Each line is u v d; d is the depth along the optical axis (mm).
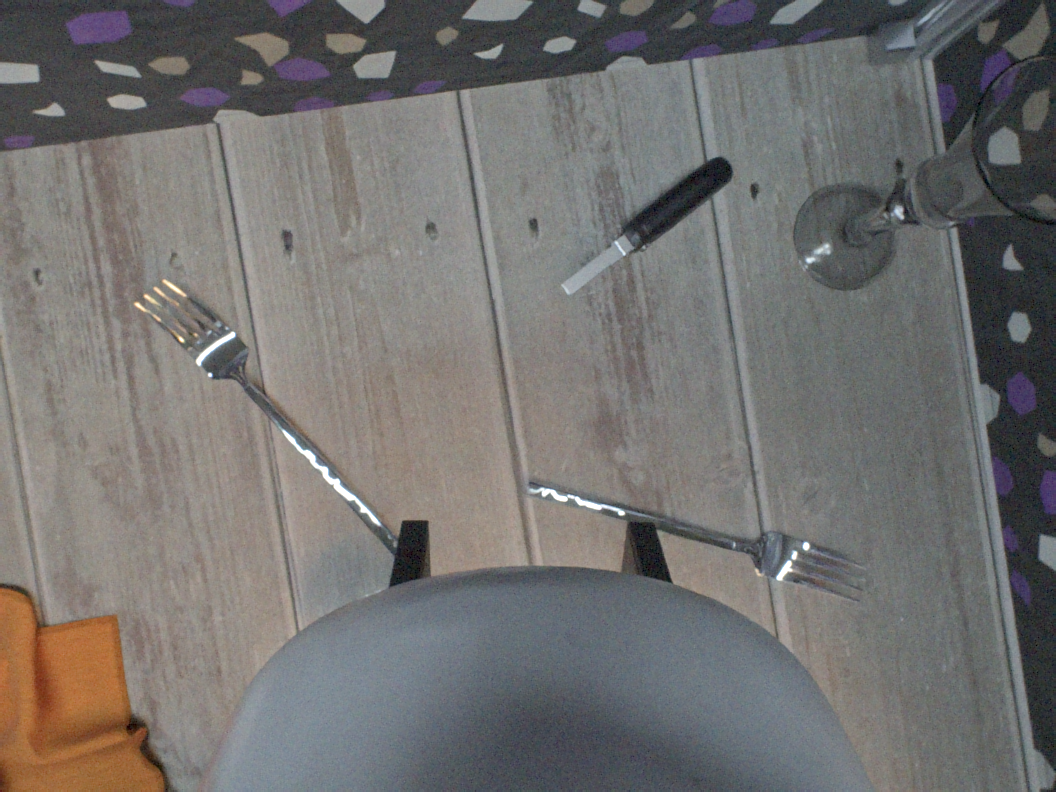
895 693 428
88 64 324
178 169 403
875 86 425
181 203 403
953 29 395
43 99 348
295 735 66
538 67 398
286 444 407
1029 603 417
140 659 404
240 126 404
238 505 406
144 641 404
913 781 430
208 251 404
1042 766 428
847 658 427
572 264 416
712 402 421
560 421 416
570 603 75
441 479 412
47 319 399
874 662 428
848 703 427
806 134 423
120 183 401
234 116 399
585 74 415
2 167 397
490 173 413
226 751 72
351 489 404
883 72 425
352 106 408
